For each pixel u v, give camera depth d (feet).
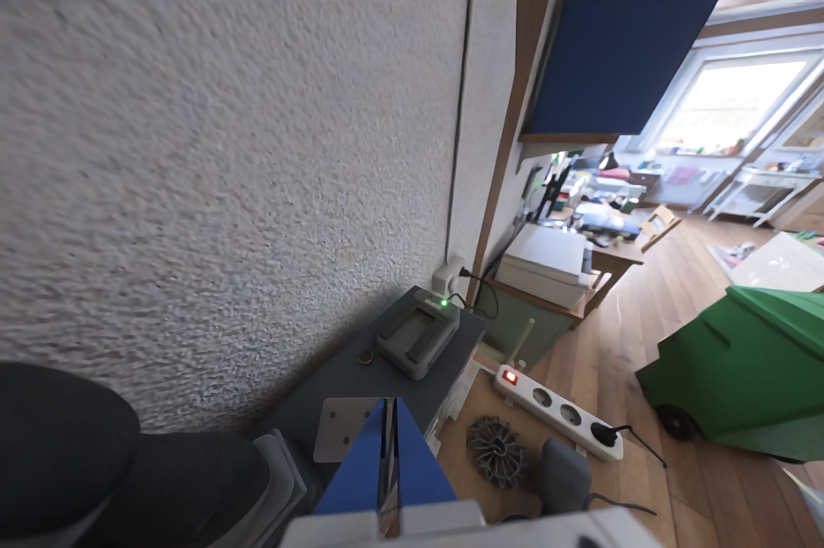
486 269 3.551
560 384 4.085
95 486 0.167
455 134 1.141
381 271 1.079
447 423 1.326
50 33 0.253
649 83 1.447
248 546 0.349
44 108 0.269
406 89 0.757
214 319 0.542
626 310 5.614
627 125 1.617
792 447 2.540
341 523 0.184
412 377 0.743
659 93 1.443
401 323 0.831
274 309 0.672
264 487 0.383
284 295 0.683
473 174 1.551
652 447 3.233
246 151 0.465
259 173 0.501
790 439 2.435
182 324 0.490
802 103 7.910
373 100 0.669
